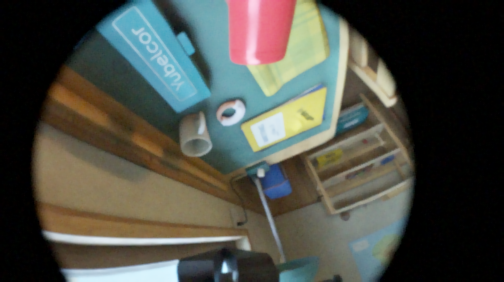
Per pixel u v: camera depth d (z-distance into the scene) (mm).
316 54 338
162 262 437
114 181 334
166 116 413
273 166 940
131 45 229
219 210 739
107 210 295
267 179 930
